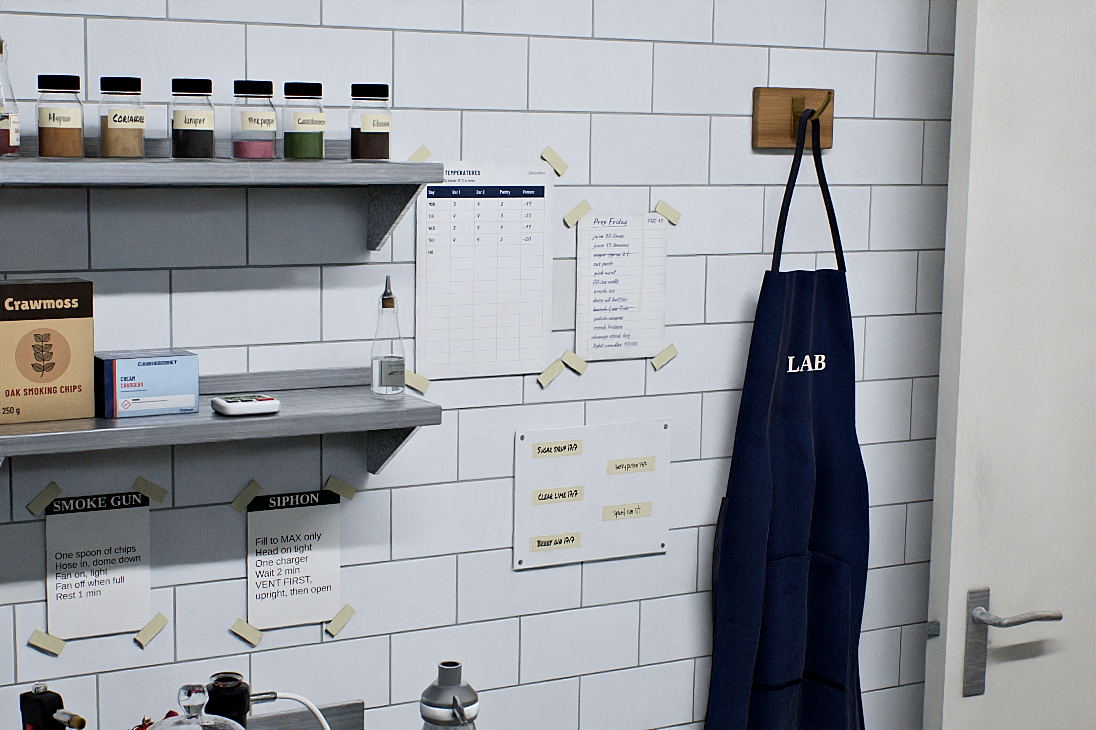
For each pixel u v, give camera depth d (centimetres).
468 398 242.4
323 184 228.2
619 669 260.5
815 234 267.6
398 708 243.2
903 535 283.8
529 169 241.8
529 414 247.4
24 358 198.8
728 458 265.1
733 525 259.9
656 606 262.1
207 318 222.9
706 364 260.9
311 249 228.5
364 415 212.4
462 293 239.2
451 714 196.3
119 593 221.3
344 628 237.7
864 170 270.6
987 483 263.5
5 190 208.9
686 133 254.1
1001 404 262.9
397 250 234.5
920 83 273.7
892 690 286.9
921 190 276.5
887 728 287.4
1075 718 279.1
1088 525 275.0
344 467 234.7
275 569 231.1
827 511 268.4
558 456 249.7
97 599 220.0
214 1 218.2
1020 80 256.6
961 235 256.3
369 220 230.7
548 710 255.2
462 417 242.5
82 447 196.2
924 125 275.4
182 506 224.7
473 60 236.3
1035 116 258.9
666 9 249.8
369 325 233.9
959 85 255.0
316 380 229.4
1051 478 269.8
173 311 220.7
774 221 263.6
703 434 262.4
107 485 219.4
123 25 213.3
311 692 236.5
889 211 274.0
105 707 223.0
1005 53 254.6
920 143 275.2
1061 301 266.1
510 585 249.4
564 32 242.4
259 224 224.7
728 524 260.4
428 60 233.1
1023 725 273.7
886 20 269.0
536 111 242.1
